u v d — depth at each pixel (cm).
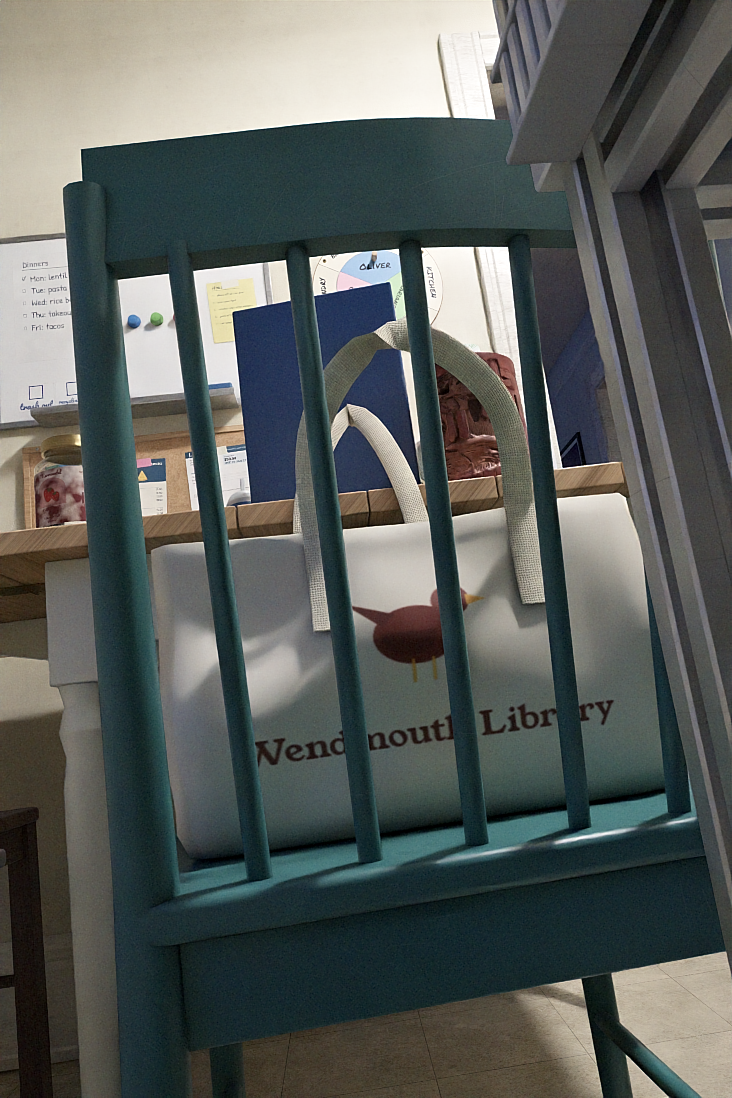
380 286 91.8
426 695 52.3
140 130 179.9
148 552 78.5
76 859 71.2
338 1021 39.6
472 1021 129.3
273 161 44.1
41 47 183.9
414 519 73.4
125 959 38.4
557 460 163.8
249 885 40.4
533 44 27.5
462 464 79.8
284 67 185.2
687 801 44.8
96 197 43.0
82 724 73.6
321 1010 39.6
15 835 119.2
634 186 31.0
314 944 40.3
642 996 130.2
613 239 31.4
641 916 42.4
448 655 43.6
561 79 27.1
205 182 43.8
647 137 28.3
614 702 53.2
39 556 74.4
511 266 45.7
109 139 179.0
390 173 44.2
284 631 53.2
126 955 38.4
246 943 39.9
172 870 40.3
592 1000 77.9
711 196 32.4
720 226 34.7
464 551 56.5
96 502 41.1
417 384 44.3
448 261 175.3
